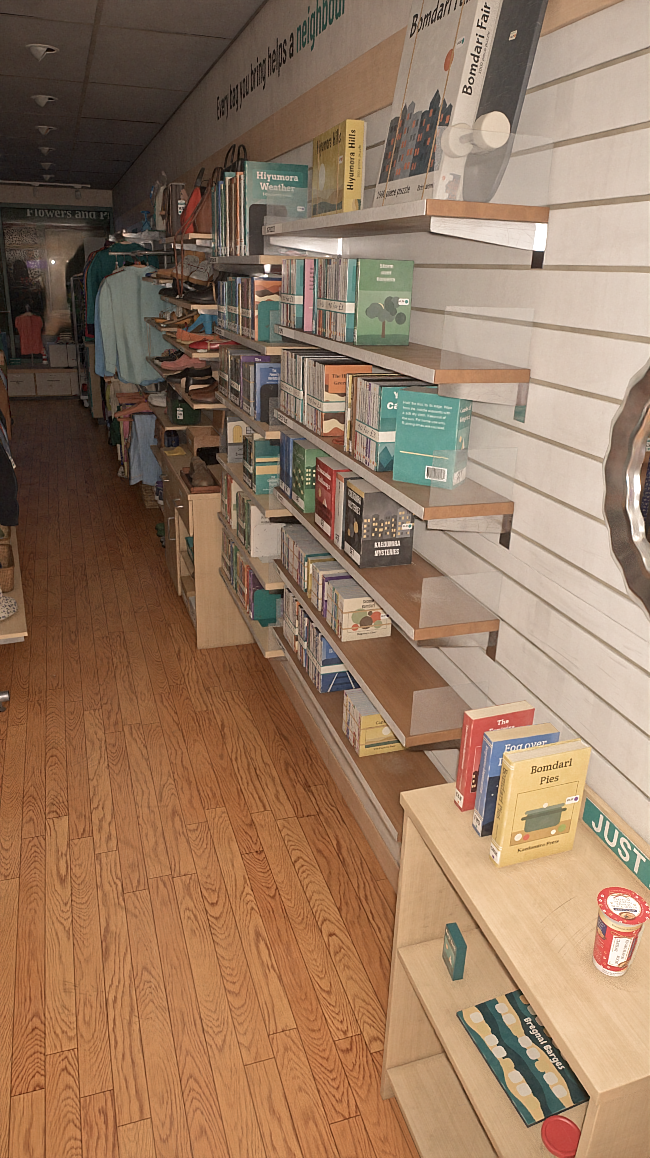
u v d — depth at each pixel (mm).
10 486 3294
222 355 3196
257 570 2876
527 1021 1445
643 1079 960
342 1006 2016
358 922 2282
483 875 1282
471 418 1701
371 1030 1953
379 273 1768
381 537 1901
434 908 1600
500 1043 1401
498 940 1156
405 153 1628
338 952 2178
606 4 1167
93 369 8945
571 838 1334
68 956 2134
